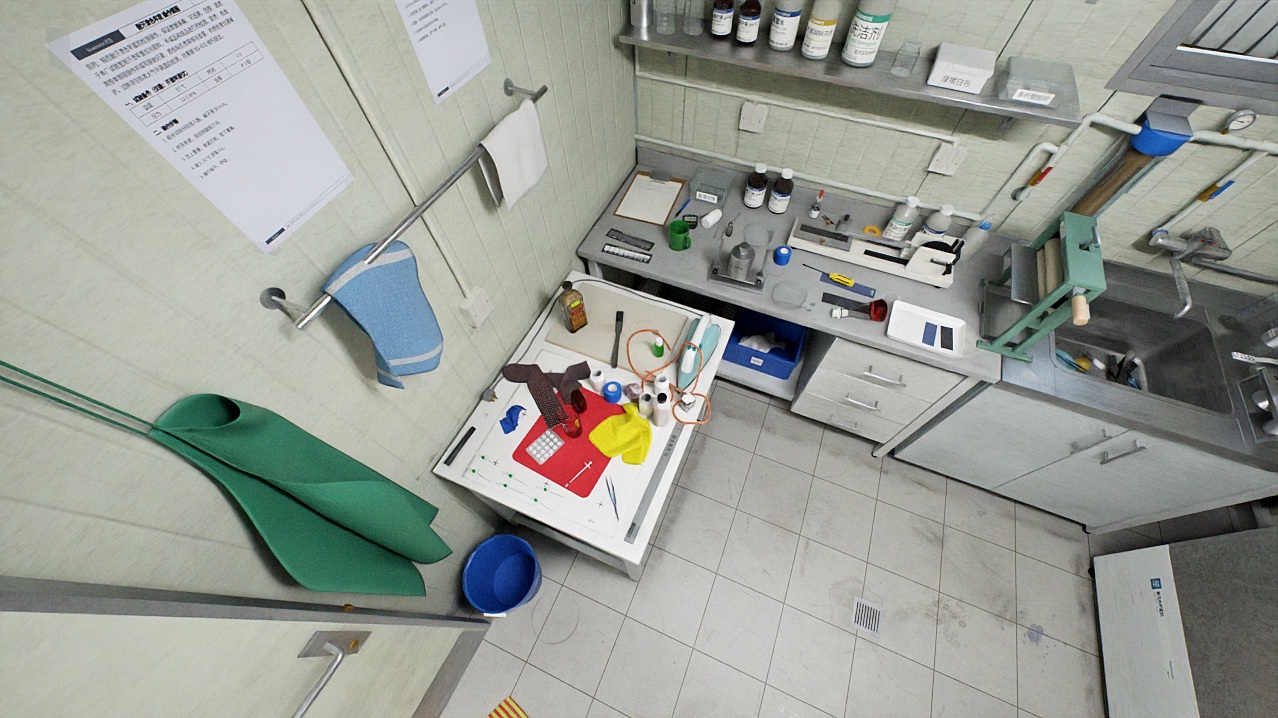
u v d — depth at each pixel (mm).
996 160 1488
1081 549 1954
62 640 512
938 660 1742
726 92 1631
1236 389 1399
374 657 1110
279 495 868
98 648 548
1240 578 1382
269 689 828
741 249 1507
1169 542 1969
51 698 523
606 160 1749
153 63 539
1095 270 1213
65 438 578
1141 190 1404
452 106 970
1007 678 1713
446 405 1309
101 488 629
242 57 613
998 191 1561
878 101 1483
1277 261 1418
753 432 2244
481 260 1236
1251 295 1492
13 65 453
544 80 1232
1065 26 1184
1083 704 1672
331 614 905
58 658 515
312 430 913
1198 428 1330
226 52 596
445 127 971
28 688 500
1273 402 1292
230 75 608
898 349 1485
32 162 483
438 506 1451
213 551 807
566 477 1301
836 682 1706
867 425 1971
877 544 1965
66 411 570
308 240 778
